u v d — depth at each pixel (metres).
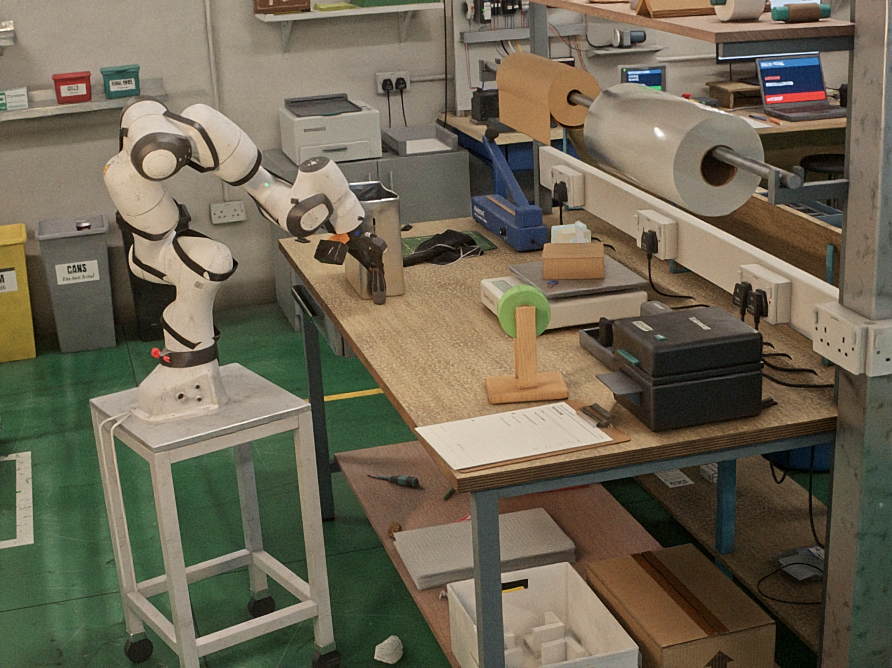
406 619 3.678
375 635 3.606
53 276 5.703
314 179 3.052
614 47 6.150
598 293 3.101
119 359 5.743
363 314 3.260
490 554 2.484
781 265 2.786
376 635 3.606
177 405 3.120
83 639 3.630
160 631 3.265
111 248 6.074
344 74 6.119
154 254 3.021
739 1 2.371
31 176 5.855
